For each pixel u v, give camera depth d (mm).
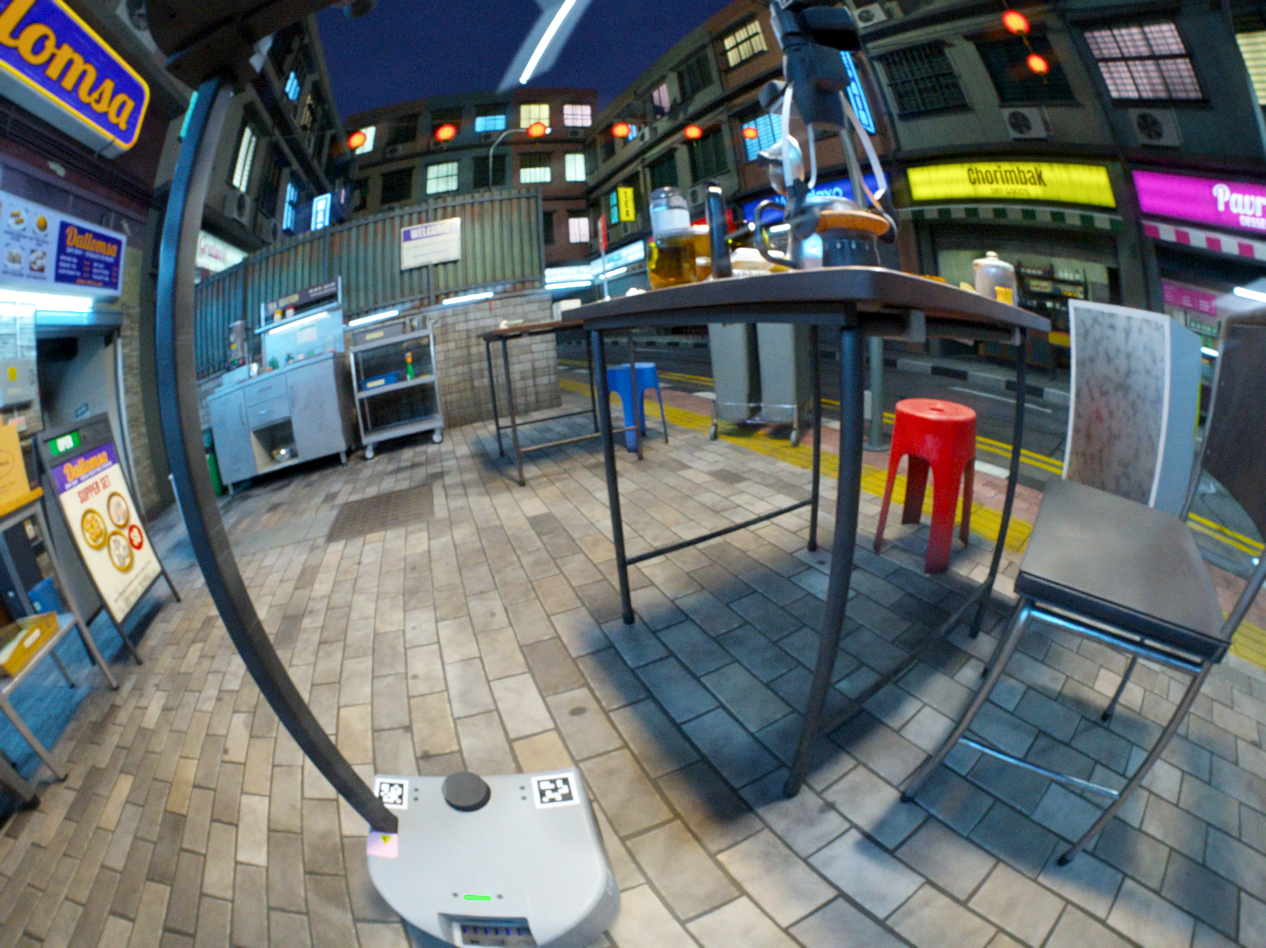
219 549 244
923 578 1140
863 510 1635
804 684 858
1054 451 1950
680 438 2842
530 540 1653
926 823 424
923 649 648
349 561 1509
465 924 267
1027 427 2500
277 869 248
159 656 624
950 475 1075
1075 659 588
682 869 466
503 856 371
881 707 735
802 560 1362
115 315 1172
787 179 358
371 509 2068
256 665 264
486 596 1297
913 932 215
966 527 1240
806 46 259
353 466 2971
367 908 273
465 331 3730
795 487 1930
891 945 209
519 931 280
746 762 682
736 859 472
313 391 2687
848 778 587
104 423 599
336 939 173
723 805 591
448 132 4803
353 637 1050
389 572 1435
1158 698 275
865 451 2307
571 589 1328
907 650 878
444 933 225
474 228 3597
